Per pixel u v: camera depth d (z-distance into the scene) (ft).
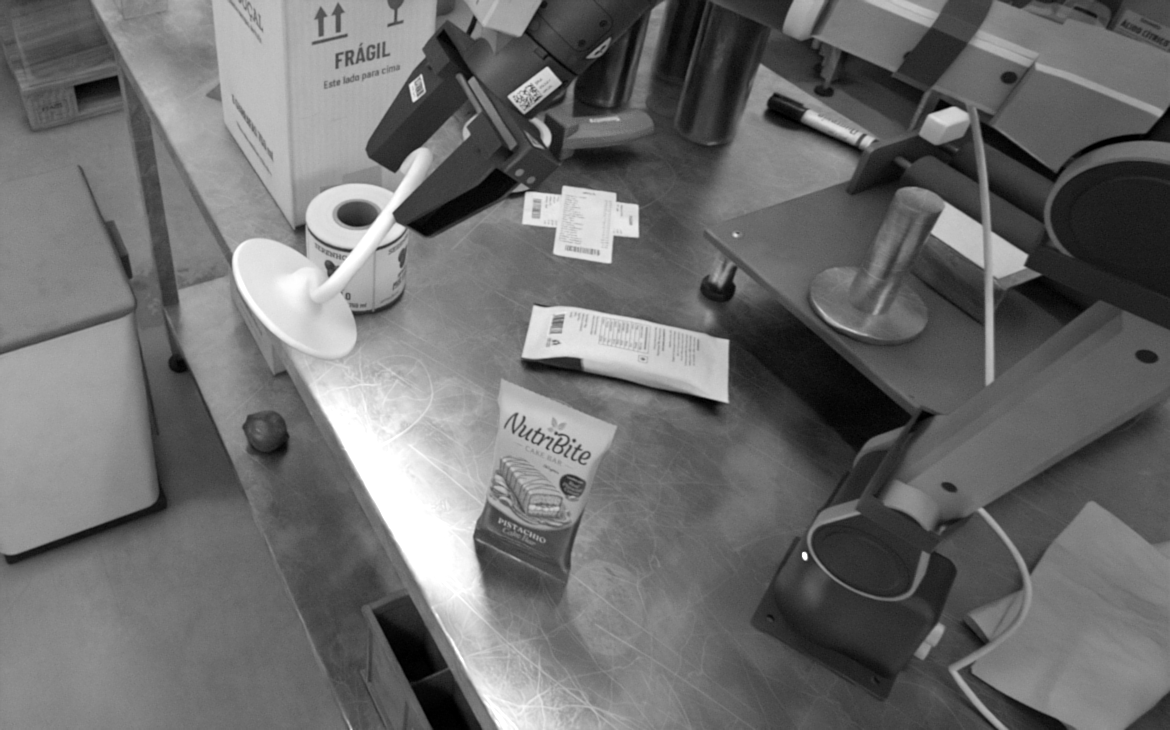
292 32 2.912
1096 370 1.491
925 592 1.999
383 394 2.838
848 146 3.652
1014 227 2.683
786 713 2.100
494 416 2.756
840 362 2.846
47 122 9.174
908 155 3.033
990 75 1.404
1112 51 1.363
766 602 2.279
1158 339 1.408
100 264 4.774
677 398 2.774
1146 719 2.055
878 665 2.123
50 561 5.667
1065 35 1.395
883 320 2.604
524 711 2.129
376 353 2.964
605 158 3.669
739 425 2.691
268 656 5.167
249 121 3.566
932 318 2.635
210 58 4.396
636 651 2.219
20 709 5.015
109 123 9.230
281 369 5.809
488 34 1.808
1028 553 2.357
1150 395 1.454
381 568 4.820
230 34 3.487
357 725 4.247
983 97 1.425
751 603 2.294
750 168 3.578
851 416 2.696
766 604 2.275
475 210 1.839
